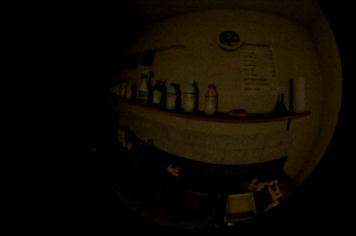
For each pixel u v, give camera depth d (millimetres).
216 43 634
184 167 538
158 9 688
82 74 688
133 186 255
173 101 542
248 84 530
